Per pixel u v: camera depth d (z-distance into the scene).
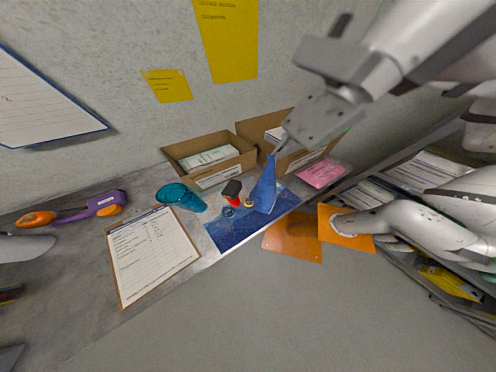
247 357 0.733
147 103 0.405
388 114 0.768
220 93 0.501
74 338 0.278
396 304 0.882
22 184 0.401
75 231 0.430
